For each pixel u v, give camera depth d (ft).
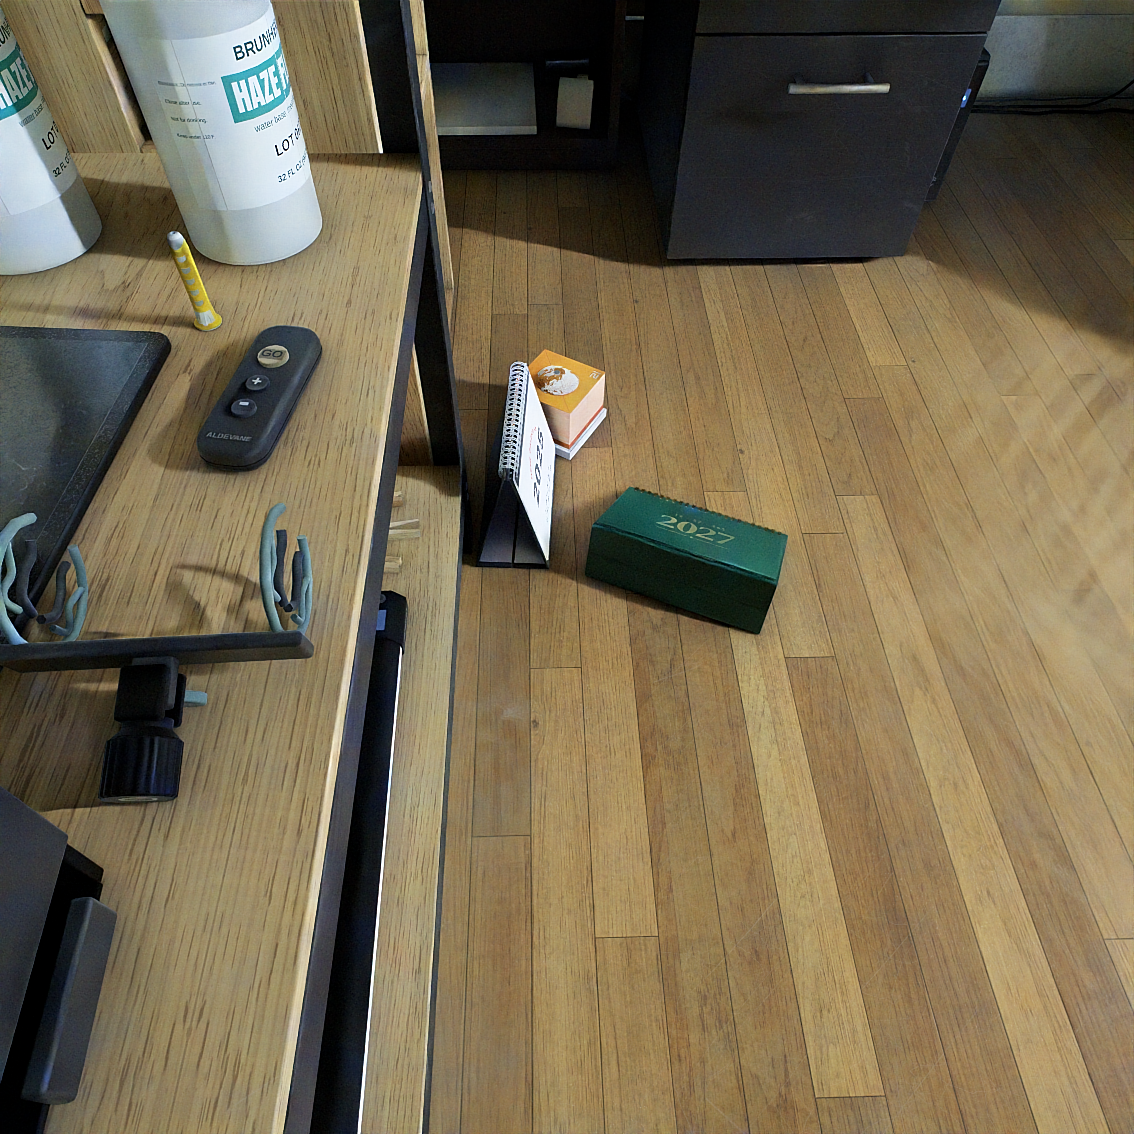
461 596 3.125
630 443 3.645
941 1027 2.254
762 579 2.875
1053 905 2.454
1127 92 5.822
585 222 4.764
